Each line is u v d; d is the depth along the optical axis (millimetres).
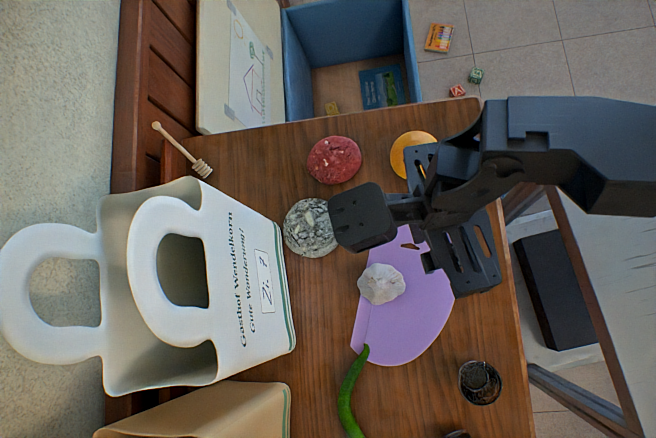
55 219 469
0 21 423
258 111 1018
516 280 1230
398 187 587
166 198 318
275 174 627
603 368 1269
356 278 574
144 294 268
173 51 745
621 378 562
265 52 1111
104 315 376
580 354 1158
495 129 256
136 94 588
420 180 374
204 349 543
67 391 457
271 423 481
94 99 553
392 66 1527
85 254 368
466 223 358
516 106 257
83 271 503
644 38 1435
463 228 357
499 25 1550
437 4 1617
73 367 470
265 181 628
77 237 362
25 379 409
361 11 1300
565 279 1112
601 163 226
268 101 1088
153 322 271
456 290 331
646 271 571
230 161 646
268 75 1111
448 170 298
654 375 545
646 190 219
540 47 1503
